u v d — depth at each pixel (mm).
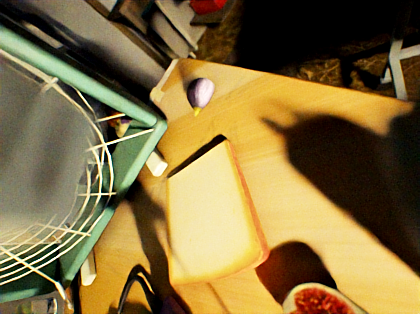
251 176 189
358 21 890
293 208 153
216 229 175
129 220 306
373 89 755
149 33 1102
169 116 335
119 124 684
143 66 1719
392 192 117
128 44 1559
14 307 352
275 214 161
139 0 996
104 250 327
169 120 330
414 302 96
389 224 113
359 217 124
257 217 167
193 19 1670
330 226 133
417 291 97
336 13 979
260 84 222
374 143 132
